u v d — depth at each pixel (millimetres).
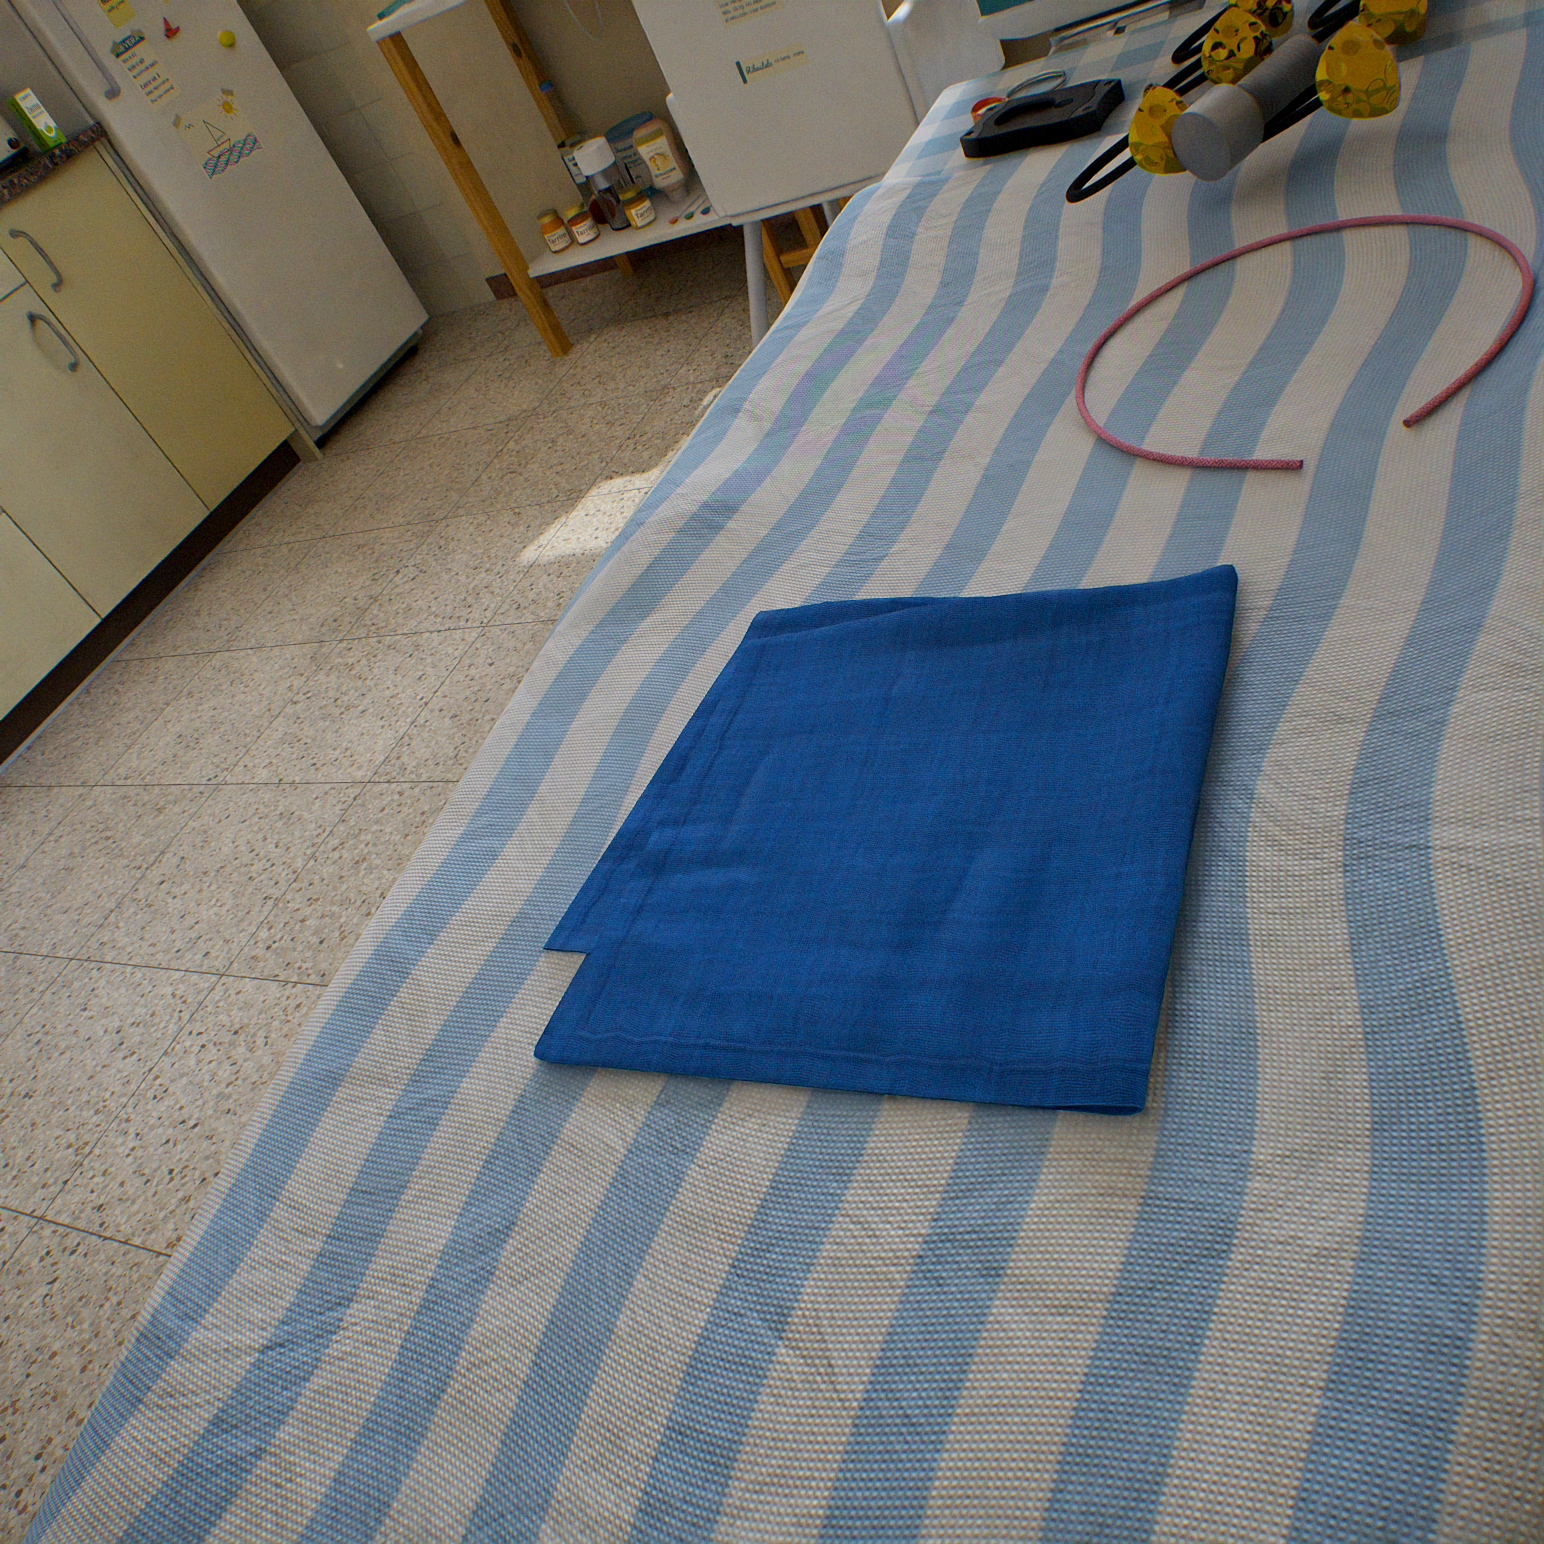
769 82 1742
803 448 557
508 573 2663
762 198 1865
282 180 3478
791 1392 269
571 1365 293
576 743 467
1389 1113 260
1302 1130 265
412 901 431
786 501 528
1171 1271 255
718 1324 286
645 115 3275
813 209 2899
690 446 596
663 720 456
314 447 3599
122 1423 322
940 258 641
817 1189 300
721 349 3050
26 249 2960
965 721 386
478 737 2261
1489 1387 218
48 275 3001
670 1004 354
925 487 496
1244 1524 219
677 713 455
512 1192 334
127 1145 1860
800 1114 316
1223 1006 292
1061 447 479
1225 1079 279
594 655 502
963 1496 242
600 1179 326
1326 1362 231
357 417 3752
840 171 1795
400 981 405
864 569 473
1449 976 272
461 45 3460
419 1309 320
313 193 3560
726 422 599
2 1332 1694
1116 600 391
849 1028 324
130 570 3156
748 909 366
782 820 387
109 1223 1760
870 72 1685
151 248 3210
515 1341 303
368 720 2459
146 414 3194
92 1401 1552
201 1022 1996
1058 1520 233
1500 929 273
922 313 605
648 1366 285
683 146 3437
